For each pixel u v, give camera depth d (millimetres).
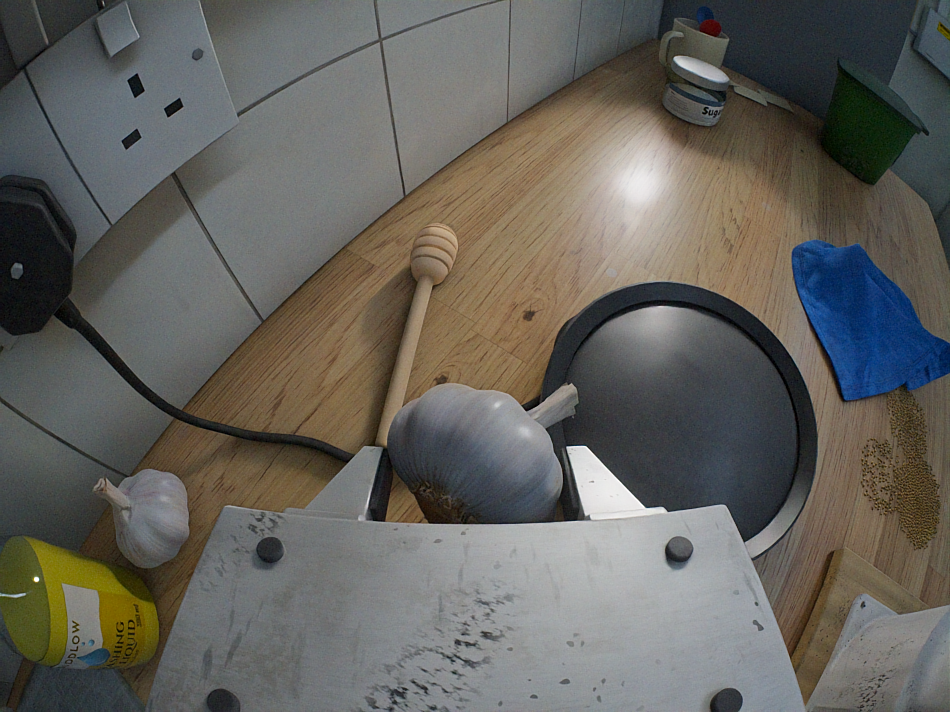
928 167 1397
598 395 230
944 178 1322
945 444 206
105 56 80
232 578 69
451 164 360
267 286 262
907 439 215
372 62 223
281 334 273
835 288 271
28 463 136
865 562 165
